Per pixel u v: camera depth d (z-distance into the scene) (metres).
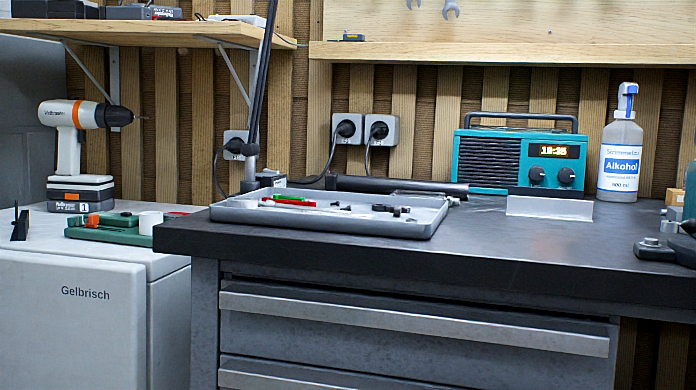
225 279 0.848
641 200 1.217
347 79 1.410
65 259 0.948
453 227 0.872
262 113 1.475
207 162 1.506
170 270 1.005
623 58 1.132
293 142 1.465
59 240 1.059
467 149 1.217
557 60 1.159
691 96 1.230
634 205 1.147
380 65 1.388
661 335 1.299
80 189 1.286
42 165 1.534
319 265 0.760
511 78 1.323
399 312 0.755
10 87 1.424
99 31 1.198
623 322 1.314
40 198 1.535
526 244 0.780
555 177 1.172
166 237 0.808
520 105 1.328
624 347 1.320
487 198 1.166
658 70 1.239
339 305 0.773
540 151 1.172
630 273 0.673
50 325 0.956
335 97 1.423
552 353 0.749
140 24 1.175
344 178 1.168
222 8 1.463
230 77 1.464
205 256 0.797
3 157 1.417
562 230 0.881
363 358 0.809
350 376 0.816
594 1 1.217
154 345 0.976
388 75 1.386
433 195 1.052
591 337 0.702
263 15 1.441
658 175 1.279
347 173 1.422
